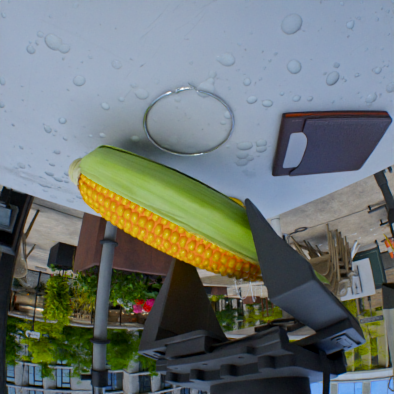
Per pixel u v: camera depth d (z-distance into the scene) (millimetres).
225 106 160
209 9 98
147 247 1439
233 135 194
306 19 98
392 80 123
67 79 132
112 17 98
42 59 113
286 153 202
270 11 97
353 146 185
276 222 1407
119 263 1261
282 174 236
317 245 3629
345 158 203
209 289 8949
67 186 267
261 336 76
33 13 83
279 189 283
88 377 422
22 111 150
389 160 218
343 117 155
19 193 660
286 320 1096
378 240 3825
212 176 254
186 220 135
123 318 12552
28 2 75
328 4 86
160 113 170
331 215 2339
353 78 130
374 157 214
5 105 140
